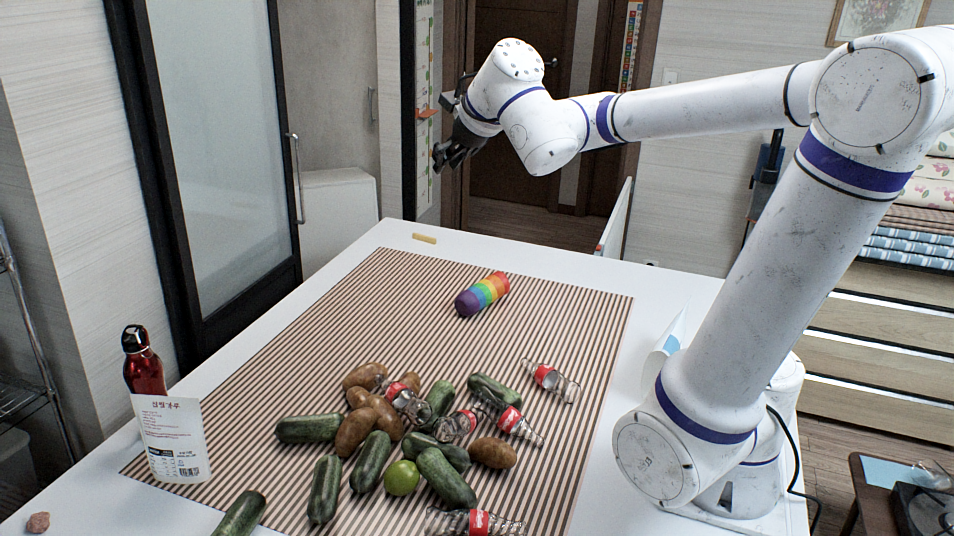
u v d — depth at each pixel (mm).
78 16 1298
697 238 3037
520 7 4128
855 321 2436
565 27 4029
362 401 1381
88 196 1396
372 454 1240
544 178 4554
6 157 1261
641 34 2754
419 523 1168
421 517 1180
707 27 2658
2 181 1295
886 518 1832
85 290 1432
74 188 1360
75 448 1624
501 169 4636
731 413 931
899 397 2502
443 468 1199
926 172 2152
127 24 1378
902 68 626
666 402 975
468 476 1271
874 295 2373
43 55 1245
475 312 1770
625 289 1955
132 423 1377
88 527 1141
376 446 1259
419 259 2084
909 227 2138
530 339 1699
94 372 1497
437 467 1200
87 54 1333
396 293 1889
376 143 2970
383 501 1210
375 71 2823
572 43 4043
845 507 2290
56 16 1255
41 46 1238
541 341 1693
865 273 2352
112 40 1374
